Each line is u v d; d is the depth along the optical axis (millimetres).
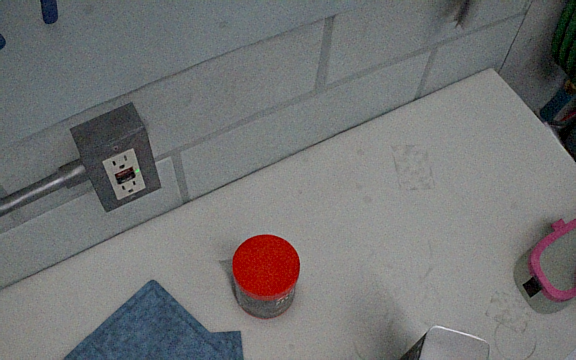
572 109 1495
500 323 697
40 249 666
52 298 678
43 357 636
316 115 773
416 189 798
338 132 846
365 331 685
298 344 672
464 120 871
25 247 644
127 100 550
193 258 723
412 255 743
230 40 536
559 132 1615
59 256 703
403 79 820
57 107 478
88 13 416
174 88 575
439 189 800
